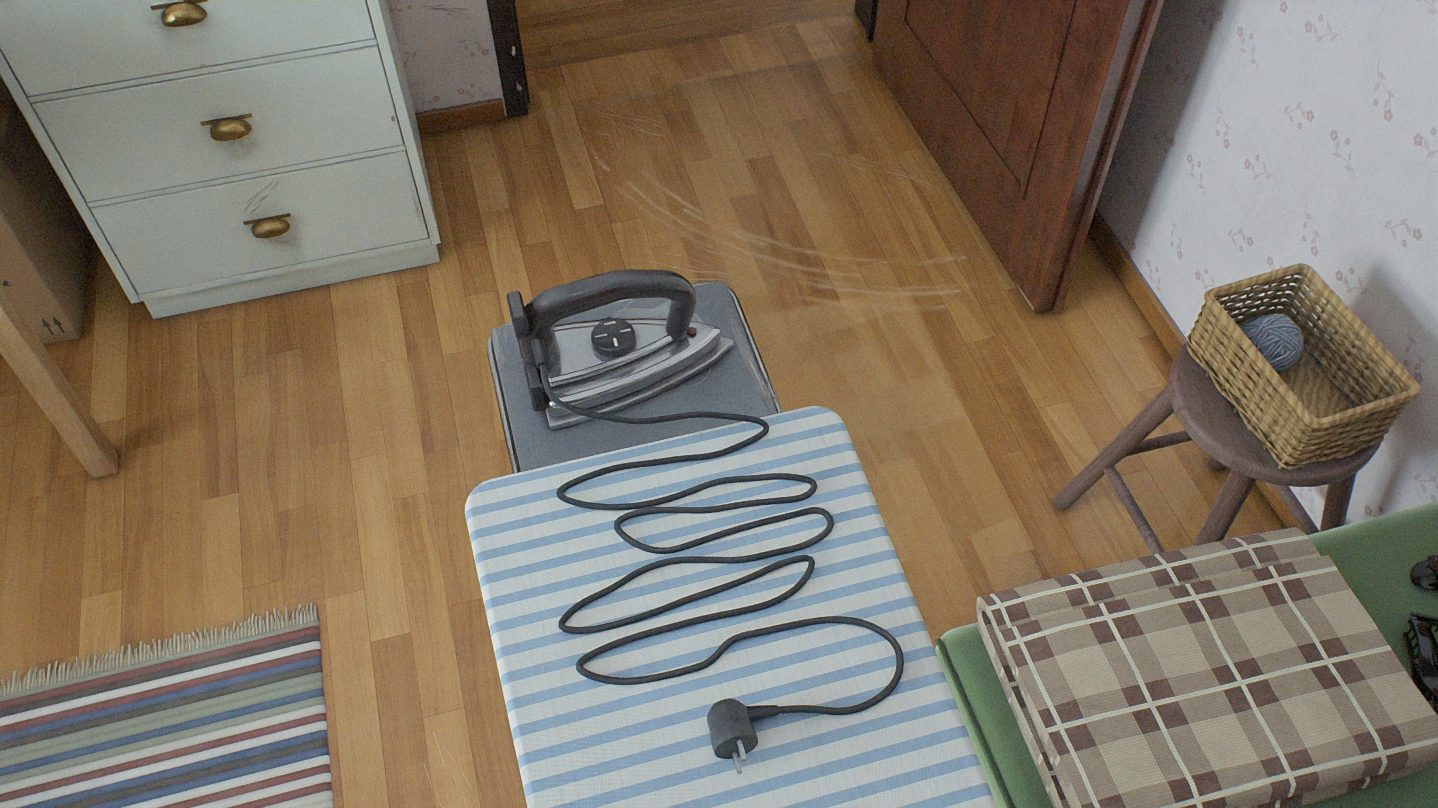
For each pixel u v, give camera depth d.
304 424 2.256
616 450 1.134
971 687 1.453
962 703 1.449
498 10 2.570
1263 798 1.290
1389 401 1.555
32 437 2.243
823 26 2.998
